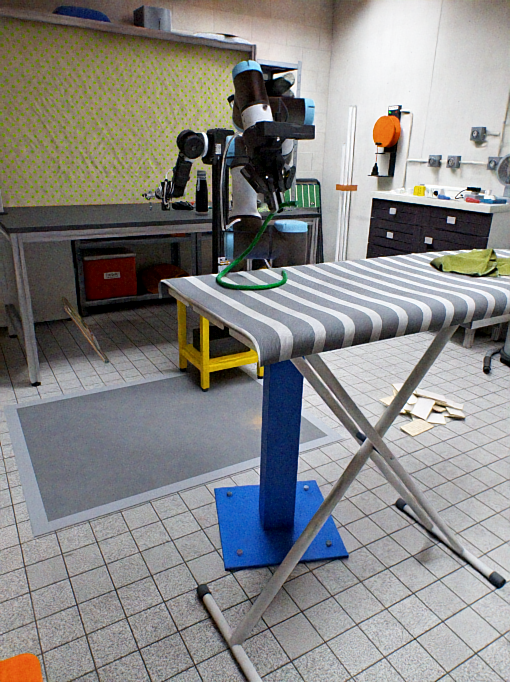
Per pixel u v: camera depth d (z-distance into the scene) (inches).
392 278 43.95
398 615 53.48
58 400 95.87
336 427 89.76
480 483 75.50
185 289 38.48
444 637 51.19
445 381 109.28
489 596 56.13
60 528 63.94
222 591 55.72
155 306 154.58
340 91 174.21
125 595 54.86
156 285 157.67
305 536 48.97
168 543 62.25
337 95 175.82
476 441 86.60
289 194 182.65
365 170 169.82
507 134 125.42
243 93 40.31
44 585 55.80
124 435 84.95
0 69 109.22
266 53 163.74
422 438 87.02
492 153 129.64
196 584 56.53
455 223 122.74
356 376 110.39
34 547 61.00
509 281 43.58
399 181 157.79
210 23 152.07
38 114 115.62
